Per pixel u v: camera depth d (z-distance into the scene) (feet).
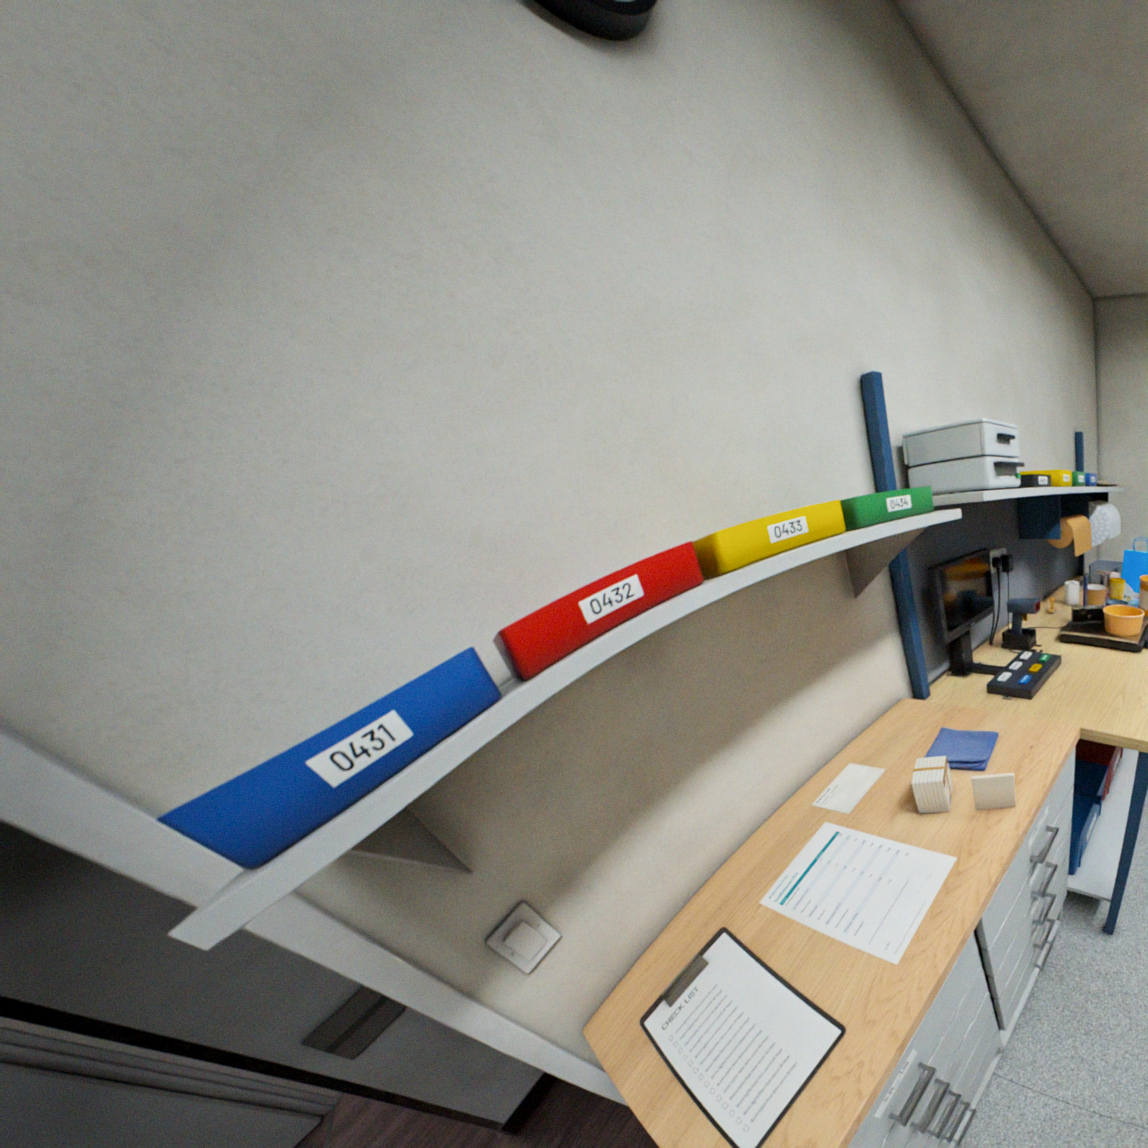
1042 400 4.409
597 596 0.865
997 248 2.317
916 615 3.397
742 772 2.373
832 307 1.503
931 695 3.958
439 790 0.780
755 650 2.220
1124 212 2.319
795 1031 1.560
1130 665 4.227
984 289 2.503
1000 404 3.606
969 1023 2.384
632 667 1.531
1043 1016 4.456
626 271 0.624
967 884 2.147
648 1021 1.524
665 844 1.937
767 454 1.740
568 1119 2.982
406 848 0.552
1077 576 7.614
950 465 2.571
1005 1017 3.273
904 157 1.116
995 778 2.395
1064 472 3.742
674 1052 1.426
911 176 1.244
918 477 2.717
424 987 0.706
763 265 1.028
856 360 1.892
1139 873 5.864
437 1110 1.819
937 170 1.339
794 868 2.289
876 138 0.922
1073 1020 4.390
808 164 0.811
